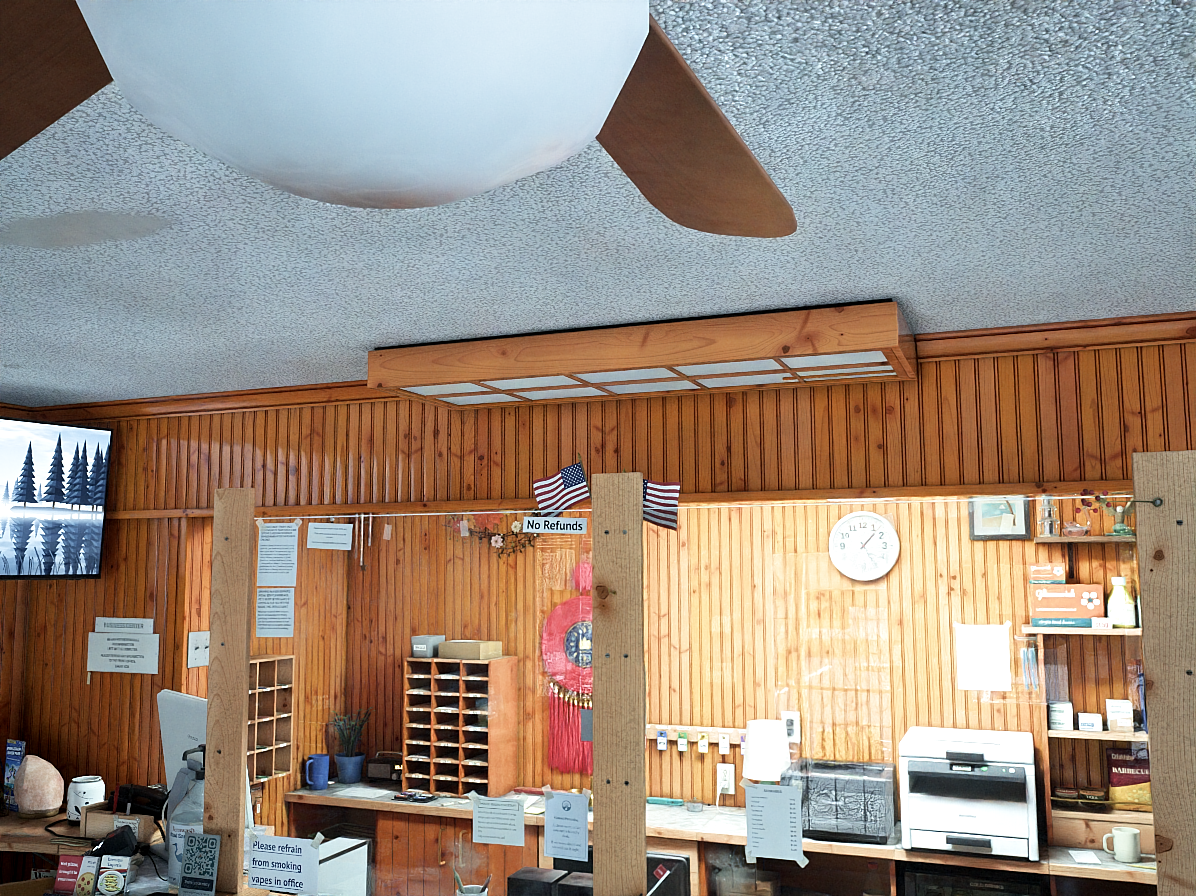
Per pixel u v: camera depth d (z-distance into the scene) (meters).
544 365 2.534
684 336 2.408
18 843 3.023
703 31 1.121
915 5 1.071
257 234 1.798
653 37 0.633
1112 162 1.496
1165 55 1.180
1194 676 1.775
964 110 1.321
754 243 1.864
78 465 3.446
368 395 3.237
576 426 2.980
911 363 2.495
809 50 1.164
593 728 2.164
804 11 1.082
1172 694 1.784
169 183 1.557
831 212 1.702
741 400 2.808
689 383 2.742
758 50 1.163
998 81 1.242
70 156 1.453
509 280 2.098
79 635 3.623
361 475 3.234
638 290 2.180
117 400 3.574
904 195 1.625
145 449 3.569
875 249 1.904
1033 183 1.577
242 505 2.557
